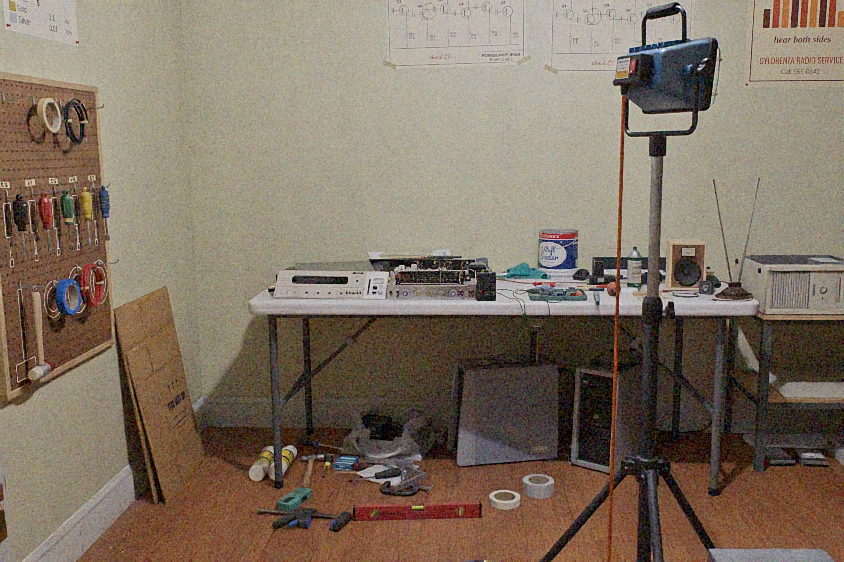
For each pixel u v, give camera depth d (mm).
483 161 3598
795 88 3461
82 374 2683
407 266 3480
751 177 3531
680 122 3515
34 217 2354
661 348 3675
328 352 3784
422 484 3170
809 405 3202
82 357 2633
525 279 3409
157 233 3317
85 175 2663
